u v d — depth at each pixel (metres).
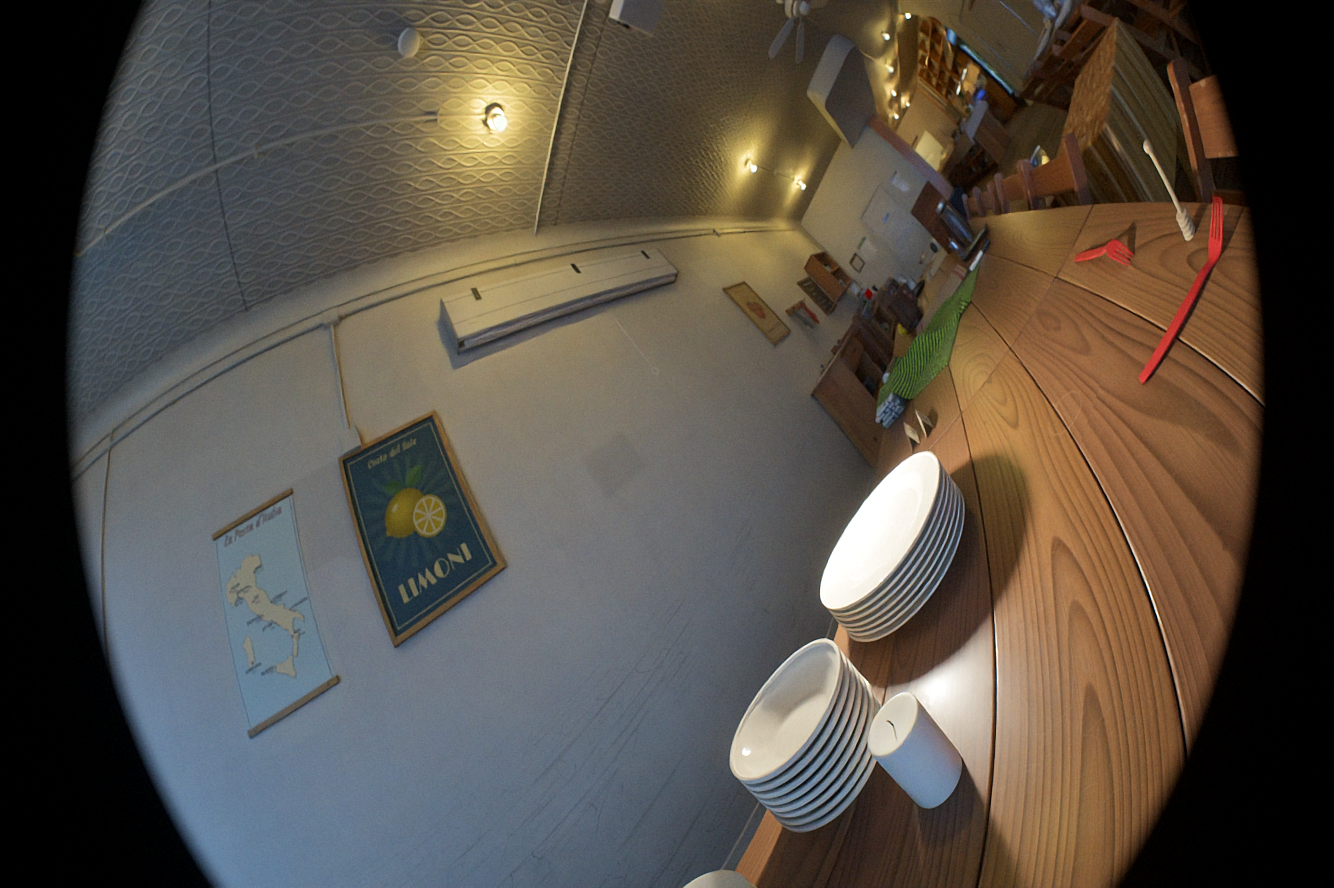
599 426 1.903
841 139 6.683
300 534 0.838
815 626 1.679
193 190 0.435
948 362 0.803
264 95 0.618
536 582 1.283
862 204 6.879
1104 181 0.366
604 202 3.005
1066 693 0.091
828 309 4.938
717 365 2.737
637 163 3.003
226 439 0.735
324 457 1.057
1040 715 0.105
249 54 0.445
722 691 1.303
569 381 1.995
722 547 1.772
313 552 0.843
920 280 2.225
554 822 0.770
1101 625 0.088
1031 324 0.417
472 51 1.413
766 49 3.171
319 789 0.406
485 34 1.404
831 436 2.888
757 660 1.449
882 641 0.392
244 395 0.887
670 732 1.124
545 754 0.910
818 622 1.702
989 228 0.973
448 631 1.007
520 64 1.680
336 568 0.877
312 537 0.868
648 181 3.269
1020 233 0.626
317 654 0.666
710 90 3.043
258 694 0.416
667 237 3.749
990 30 2.743
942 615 0.308
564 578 1.347
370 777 0.556
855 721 0.234
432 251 1.961
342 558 0.912
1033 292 0.449
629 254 2.978
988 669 0.190
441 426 1.463
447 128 1.583
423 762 0.695
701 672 1.327
